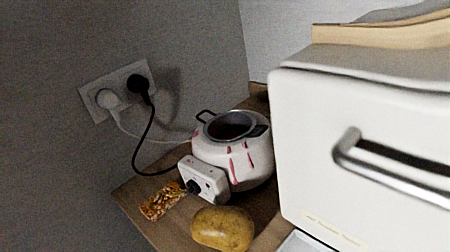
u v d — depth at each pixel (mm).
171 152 602
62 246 468
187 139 639
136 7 451
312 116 197
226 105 724
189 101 617
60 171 428
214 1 585
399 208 177
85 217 489
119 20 435
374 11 347
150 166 570
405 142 148
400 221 182
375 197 190
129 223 582
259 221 392
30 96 364
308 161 229
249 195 441
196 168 408
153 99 541
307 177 243
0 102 349
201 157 423
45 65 367
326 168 216
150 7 473
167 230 409
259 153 408
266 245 354
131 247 605
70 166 441
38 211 419
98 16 404
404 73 159
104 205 519
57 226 449
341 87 167
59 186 433
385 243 207
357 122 170
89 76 426
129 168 544
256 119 459
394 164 162
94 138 466
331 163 209
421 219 169
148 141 561
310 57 214
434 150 138
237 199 438
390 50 199
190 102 620
